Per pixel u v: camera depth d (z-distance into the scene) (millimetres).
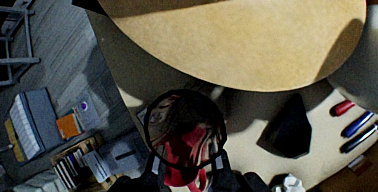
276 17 103
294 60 116
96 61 1256
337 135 277
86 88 1316
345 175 252
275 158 321
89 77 1294
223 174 131
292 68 120
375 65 96
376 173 174
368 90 114
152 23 133
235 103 330
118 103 1250
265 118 318
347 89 158
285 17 102
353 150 265
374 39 92
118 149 1091
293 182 286
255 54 120
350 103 248
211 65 136
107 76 1246
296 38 107
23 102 1183
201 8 113
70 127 1323
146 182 130
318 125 288
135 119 391
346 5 89
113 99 1258
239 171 345
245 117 328
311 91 286
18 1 1213
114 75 390
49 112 1386
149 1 124
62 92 1404
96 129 1344
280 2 98
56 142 1340
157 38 140
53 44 1373
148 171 142
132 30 147
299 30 104
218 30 118
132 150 1047
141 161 1056
